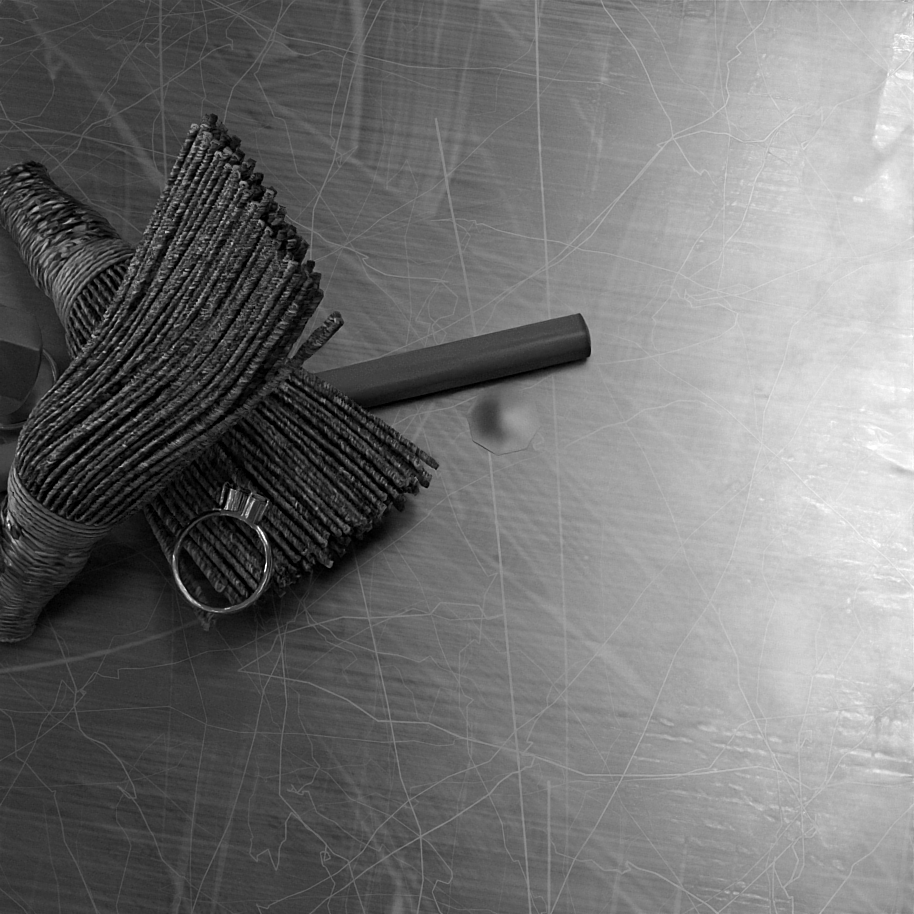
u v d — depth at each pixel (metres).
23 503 0.375
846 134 0.429
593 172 0.427
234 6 0.437
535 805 0.395
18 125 0.431
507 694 0.401
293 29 0.436
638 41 0.435
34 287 0.422
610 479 0.411
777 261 0.422
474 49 0.434
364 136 0.430
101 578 0.407
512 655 0.402
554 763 0.397
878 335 0.418
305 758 0.398
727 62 0.433
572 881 0.392
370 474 0.390
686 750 0.398
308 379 0.399
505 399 0.415
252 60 0.434
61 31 0.436
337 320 0.345
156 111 0.431
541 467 0.412
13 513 0.379
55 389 0.378
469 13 0.437
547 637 0.403
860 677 0.401
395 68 0.433
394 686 0.401
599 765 0.397
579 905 0.390
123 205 0.426
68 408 0.373
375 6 0.437
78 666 0.402
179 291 0.366
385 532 0.409
